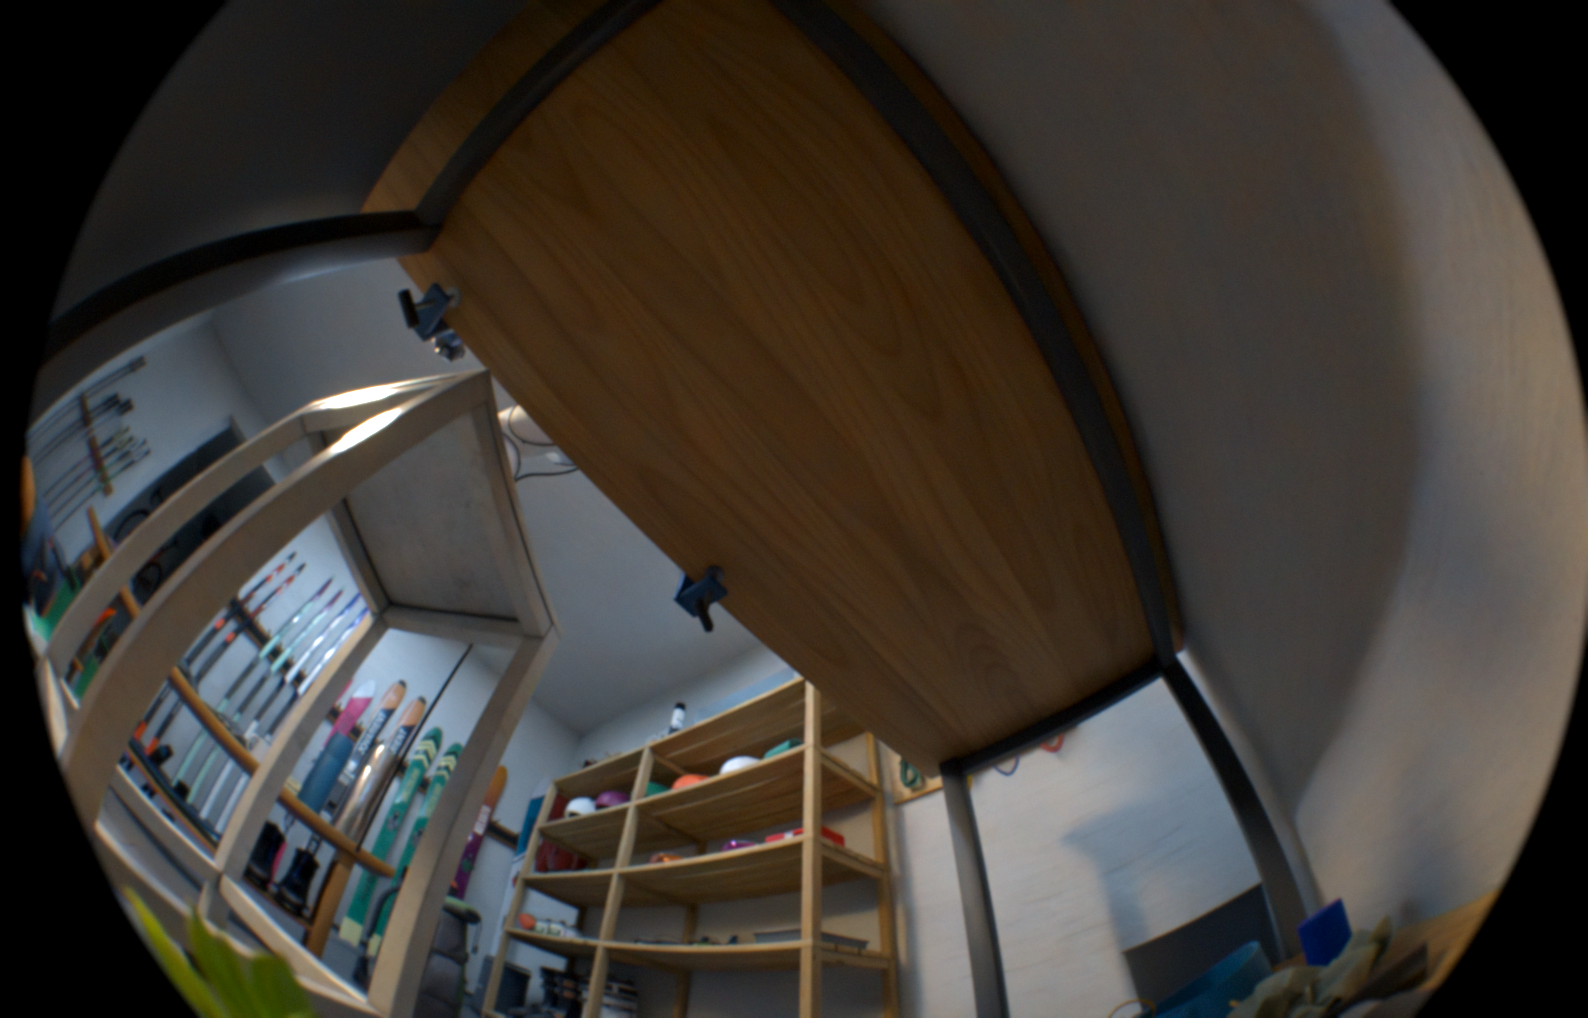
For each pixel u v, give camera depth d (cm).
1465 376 5.1
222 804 78.5
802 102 37.3
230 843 17.9
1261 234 15.2
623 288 47.8
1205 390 32.0
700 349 51.7
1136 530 58.0
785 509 62.2
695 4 30.0
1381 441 13.1
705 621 59.3
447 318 48.0
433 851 31.1
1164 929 63.5
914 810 138.0
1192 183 17.8
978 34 22.8
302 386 182.6
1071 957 73.1
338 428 46.3
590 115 36.8
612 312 49.2
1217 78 9.7
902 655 75.7
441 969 57.6
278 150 13.0
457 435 44.4
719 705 257.4
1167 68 12.1
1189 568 58.3
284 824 101.6
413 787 192.7
